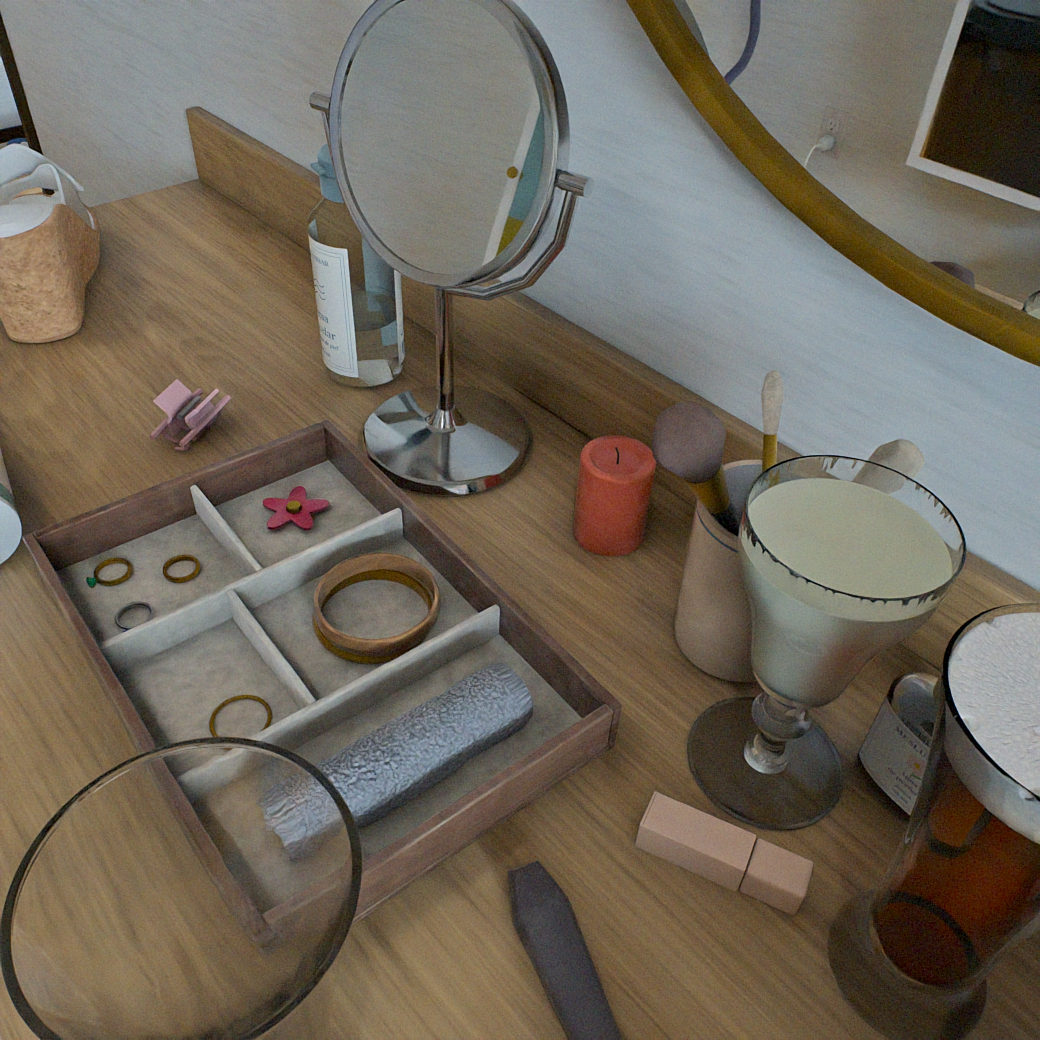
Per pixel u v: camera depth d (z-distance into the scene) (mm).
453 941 394
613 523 550
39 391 673
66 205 719
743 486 489
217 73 865
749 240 504
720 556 447
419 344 738
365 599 527
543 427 663
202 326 746
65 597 483
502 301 661
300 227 836
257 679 483
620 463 548
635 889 414
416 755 421
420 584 526
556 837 431
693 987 384
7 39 1254
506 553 568
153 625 480
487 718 440
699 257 535
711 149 498
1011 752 261
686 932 400
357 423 659
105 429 643
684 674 504
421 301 740
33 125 1330
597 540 561
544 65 455
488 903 406
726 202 505
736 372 551
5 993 372
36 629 510
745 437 547
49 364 699
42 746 456
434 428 626
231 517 573
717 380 565
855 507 383
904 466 410
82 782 443
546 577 554
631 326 601
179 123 972
